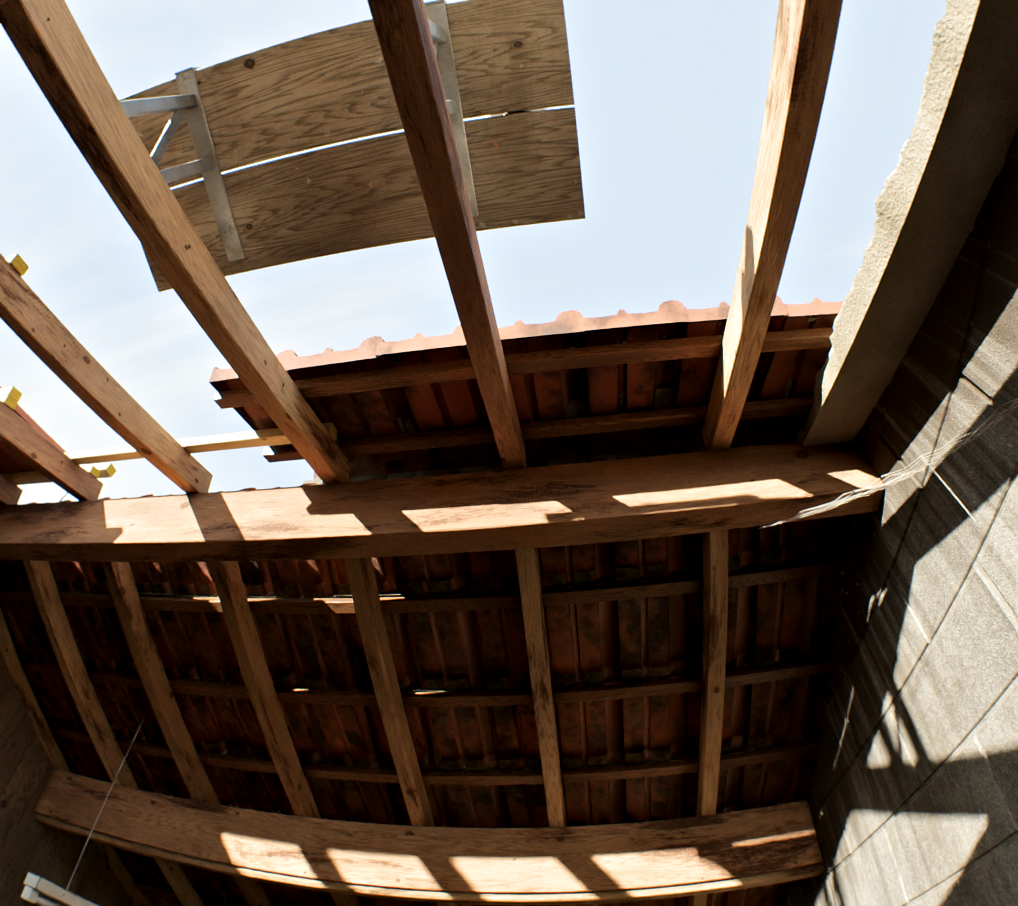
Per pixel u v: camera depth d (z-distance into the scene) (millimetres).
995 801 668
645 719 1653
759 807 1683
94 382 1066
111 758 1755
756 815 1513
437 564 1588
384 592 1598
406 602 1556
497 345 1030
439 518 1222
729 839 1467
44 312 924
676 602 1579
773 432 1521
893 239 763
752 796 1685
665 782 1677
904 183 702
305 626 1657
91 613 1739
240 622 1541
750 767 1644
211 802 1767
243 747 1813
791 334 1102
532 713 1654
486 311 924
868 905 1032
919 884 840
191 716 1795
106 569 1545
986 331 727
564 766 1677
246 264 1014
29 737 1722
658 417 1330
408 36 549
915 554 985
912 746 954
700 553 1526
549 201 946
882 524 1120
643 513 1151
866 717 1172
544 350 1205
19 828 1529
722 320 1156
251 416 1362
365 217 966
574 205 948
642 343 1137
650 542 1528
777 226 775
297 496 1356
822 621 1537
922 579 959
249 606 1603
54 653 1819
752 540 1519
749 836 1461
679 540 1551
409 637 1638
